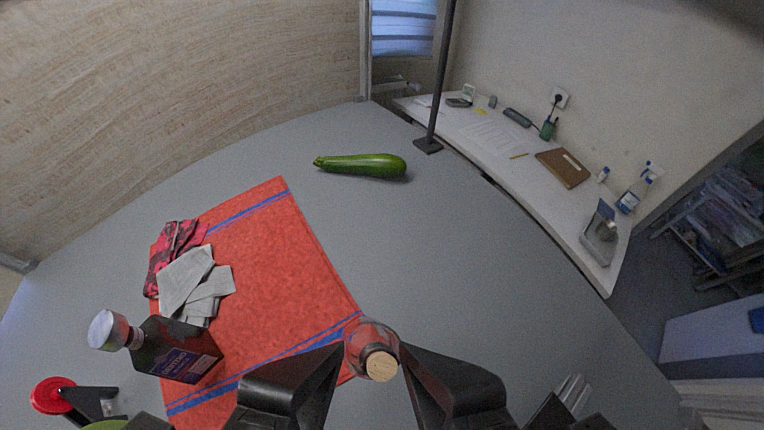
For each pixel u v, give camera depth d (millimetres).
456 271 362
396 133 605
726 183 1000
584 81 635
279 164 517
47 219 263
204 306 281
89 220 359
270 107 587
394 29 1004
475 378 60
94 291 269
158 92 339
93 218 367
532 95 920
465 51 1121
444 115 941
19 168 178
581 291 327
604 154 704
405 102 1006
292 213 421
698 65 257
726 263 910
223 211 420
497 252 384
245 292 321
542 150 842
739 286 847
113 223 391
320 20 462
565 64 670
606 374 222
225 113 509
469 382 58
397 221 421
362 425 219
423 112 944
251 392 51
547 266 364
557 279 346
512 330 296
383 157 451
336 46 553
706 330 571
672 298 1027
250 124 585
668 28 278
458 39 1103
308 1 401
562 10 531
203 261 326
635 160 573
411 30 942
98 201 359
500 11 768
